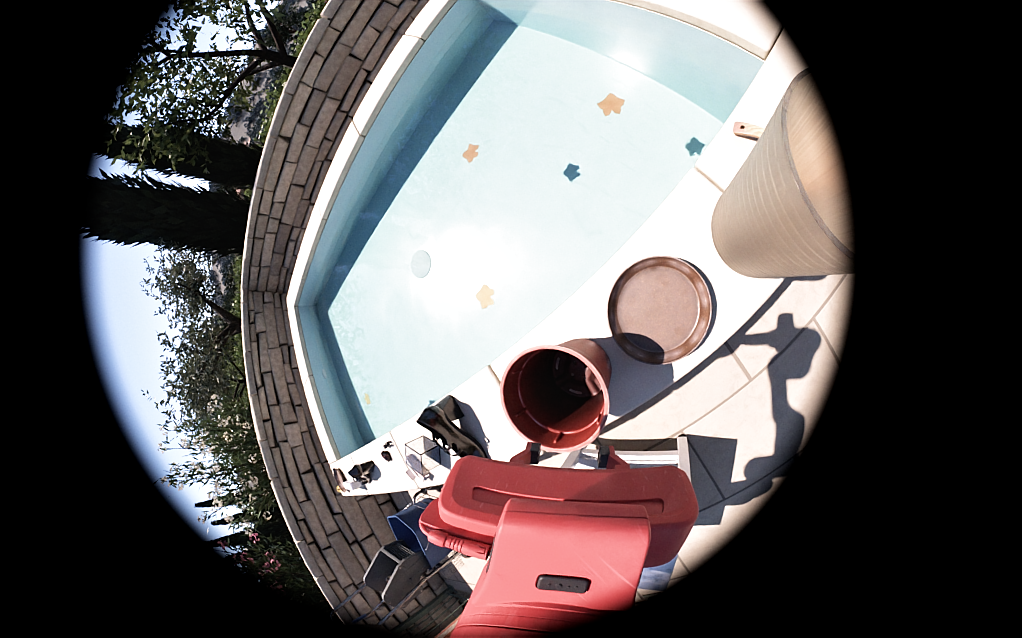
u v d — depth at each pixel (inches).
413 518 37.25
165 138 89.10
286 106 53.02
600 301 16.52
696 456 20.60
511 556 2.30
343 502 54.33
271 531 469.04
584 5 20.59
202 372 103.45
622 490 4.71
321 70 52.21
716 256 11.54
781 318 16.82
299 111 56.84
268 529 467.31
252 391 62.47
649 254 14.57
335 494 55.71
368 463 34.06
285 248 89.00
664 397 26.01
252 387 63.41
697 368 23.81
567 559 2.00
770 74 7.65
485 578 2.24
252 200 65.67
